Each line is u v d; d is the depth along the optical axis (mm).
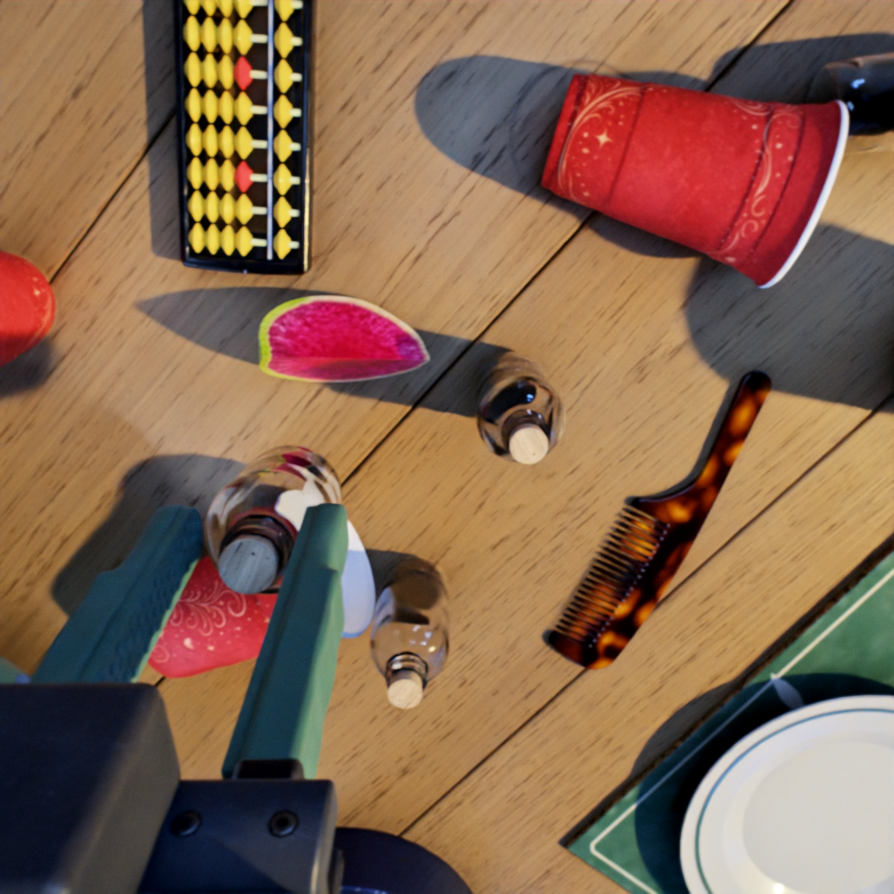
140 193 385
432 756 482
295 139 375
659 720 472
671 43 362
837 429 416
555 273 394
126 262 395
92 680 167
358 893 455
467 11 359
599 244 389
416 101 371
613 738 476
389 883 463
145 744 113
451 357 408
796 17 358
